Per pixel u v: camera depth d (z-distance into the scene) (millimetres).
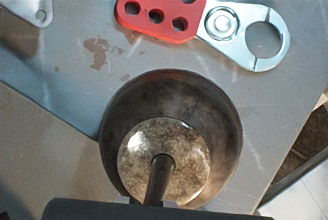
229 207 425
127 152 314
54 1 421
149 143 311
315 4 451
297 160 1381
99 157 399
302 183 619
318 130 1396
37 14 419
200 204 346
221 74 434
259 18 439
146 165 312
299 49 445
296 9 448
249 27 441
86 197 395
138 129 313
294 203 615
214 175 335
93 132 416
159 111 327
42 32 418
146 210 122
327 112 1404
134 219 119
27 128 394
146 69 426
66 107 415
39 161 393
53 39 419
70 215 118
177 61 430
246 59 429
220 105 341
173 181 313
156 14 432
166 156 308
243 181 428
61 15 421
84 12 424
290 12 447
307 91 443
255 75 438
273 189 642
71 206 121
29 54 415
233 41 429
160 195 259
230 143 338
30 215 388
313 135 1393
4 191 387
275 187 644
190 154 311
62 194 393
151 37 429
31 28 417
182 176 312
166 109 328
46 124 396
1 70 411
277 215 611
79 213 119
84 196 395
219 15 428
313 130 1395
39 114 396
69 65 418
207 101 336
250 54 429
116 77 422
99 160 399
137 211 122
